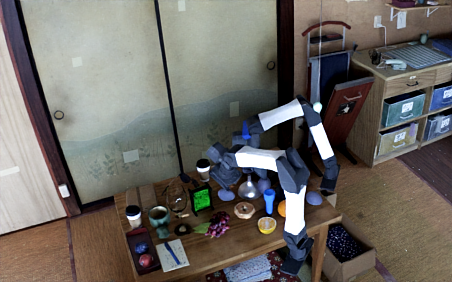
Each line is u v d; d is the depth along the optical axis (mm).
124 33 2301
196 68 2577
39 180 2524
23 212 2594
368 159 3008
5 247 2503
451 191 2683
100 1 2140
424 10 3054
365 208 2641
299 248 1414
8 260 2399
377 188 2803
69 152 2560
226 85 2731
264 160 1308
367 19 2877
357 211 2624
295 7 2598
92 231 2628
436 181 2797
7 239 2571
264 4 2515
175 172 2991
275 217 1672
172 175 2995
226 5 2422
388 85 2598
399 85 2643
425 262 2183
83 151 2599
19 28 1969
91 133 2556
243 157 1363
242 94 2820
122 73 2431
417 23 3098
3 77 2082
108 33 2261
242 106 2873
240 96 2822
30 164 2438
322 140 1710
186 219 1698
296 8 2605
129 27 2294
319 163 3107
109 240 2552
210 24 2451
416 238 2356
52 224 2699
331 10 2716
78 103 2413
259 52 2693
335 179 1834
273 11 2566
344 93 2535
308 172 1290
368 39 2983
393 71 2615
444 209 2539
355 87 2529
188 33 2427
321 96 2798
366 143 2981
